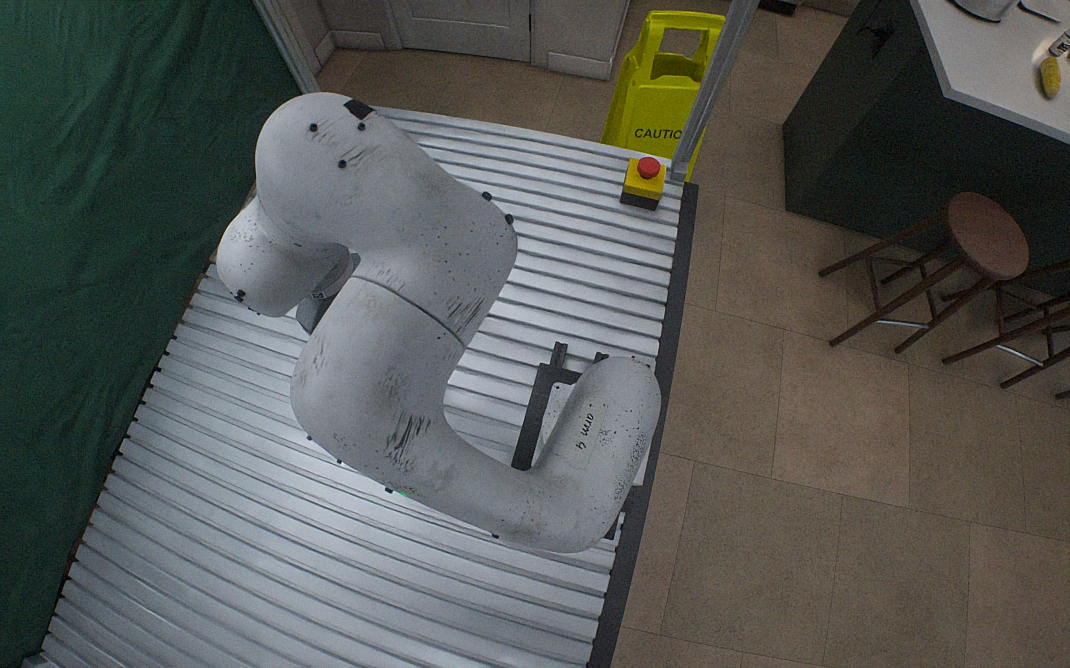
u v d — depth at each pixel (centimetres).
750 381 153.9
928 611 120.7
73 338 51.9
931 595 122.6
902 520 132.7
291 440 62.6
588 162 80.3
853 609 123.3
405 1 198.9
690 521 137.2
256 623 52.9
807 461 142.4
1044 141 106.7
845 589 125.9
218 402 64.9
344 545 57.0
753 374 154.8
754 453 144.4
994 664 111.8
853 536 132.0
